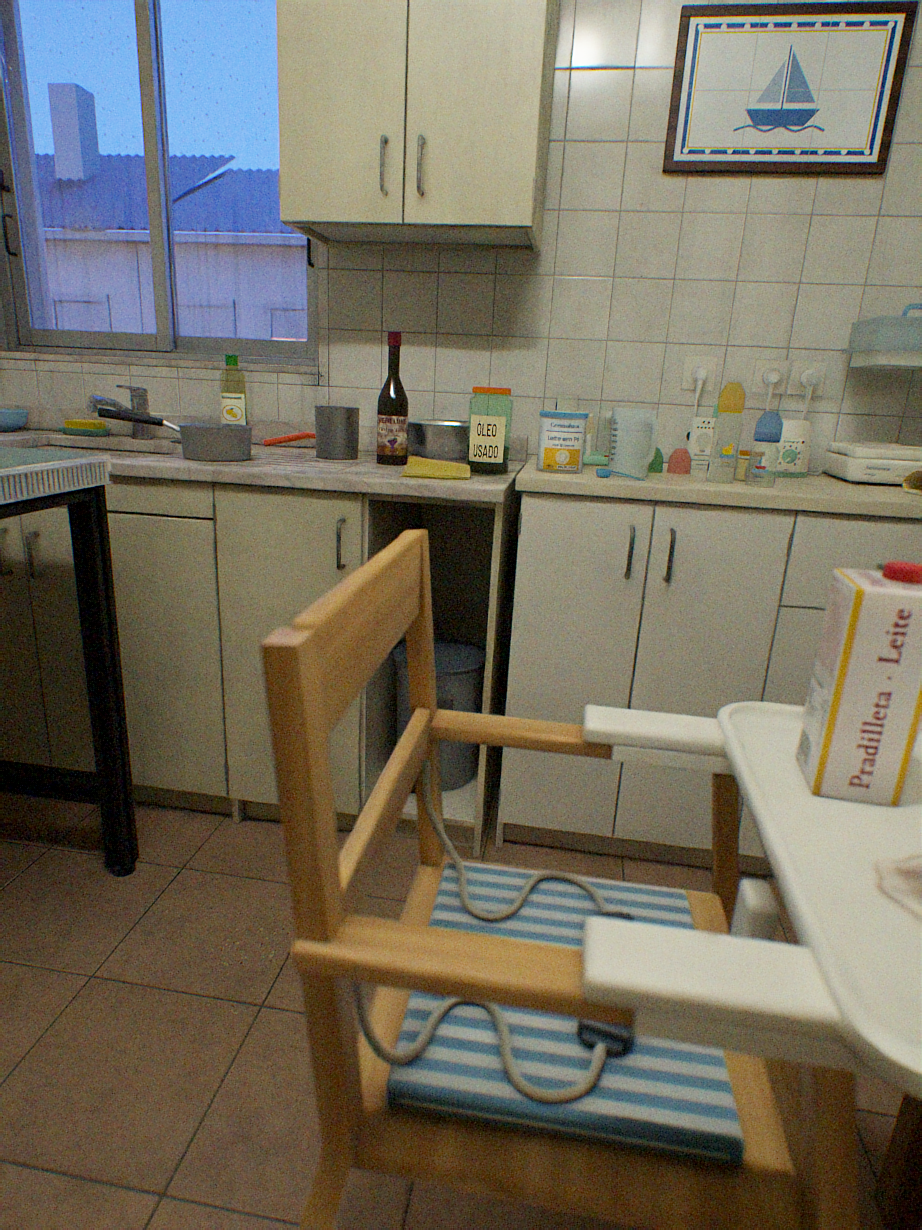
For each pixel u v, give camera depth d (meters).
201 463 1.630
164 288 2.139
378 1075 0.574
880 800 0.627
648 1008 0.420
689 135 1.752
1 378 2.220
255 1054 1.229
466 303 1.953
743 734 0.750
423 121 1.561
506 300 1.935
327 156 1.609
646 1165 0.517
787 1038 0.411
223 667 1.712
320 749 0.444
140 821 1.845
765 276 1.826
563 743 0.756
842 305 1.817
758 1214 0.490
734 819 0.759
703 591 1.537
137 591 1.691
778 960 0.440
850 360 1.850
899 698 0.600
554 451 1.590
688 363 1.902
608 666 1.616
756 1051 0.417
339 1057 0.489
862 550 1.464
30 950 1.422
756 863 1.754
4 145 2.095
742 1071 0.593
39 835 1.770
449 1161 0.513
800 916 0.473
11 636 1.780
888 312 1.806
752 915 0.591
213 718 1.756
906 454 1.649
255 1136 1.096
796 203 1.771
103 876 1.639
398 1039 0.586
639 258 1.858
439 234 1.776
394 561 0.615
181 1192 1.017
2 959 1.398
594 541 1.543
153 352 2.185
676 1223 0.491
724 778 0.742
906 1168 0.981
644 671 1.607
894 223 1.752
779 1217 0.488
